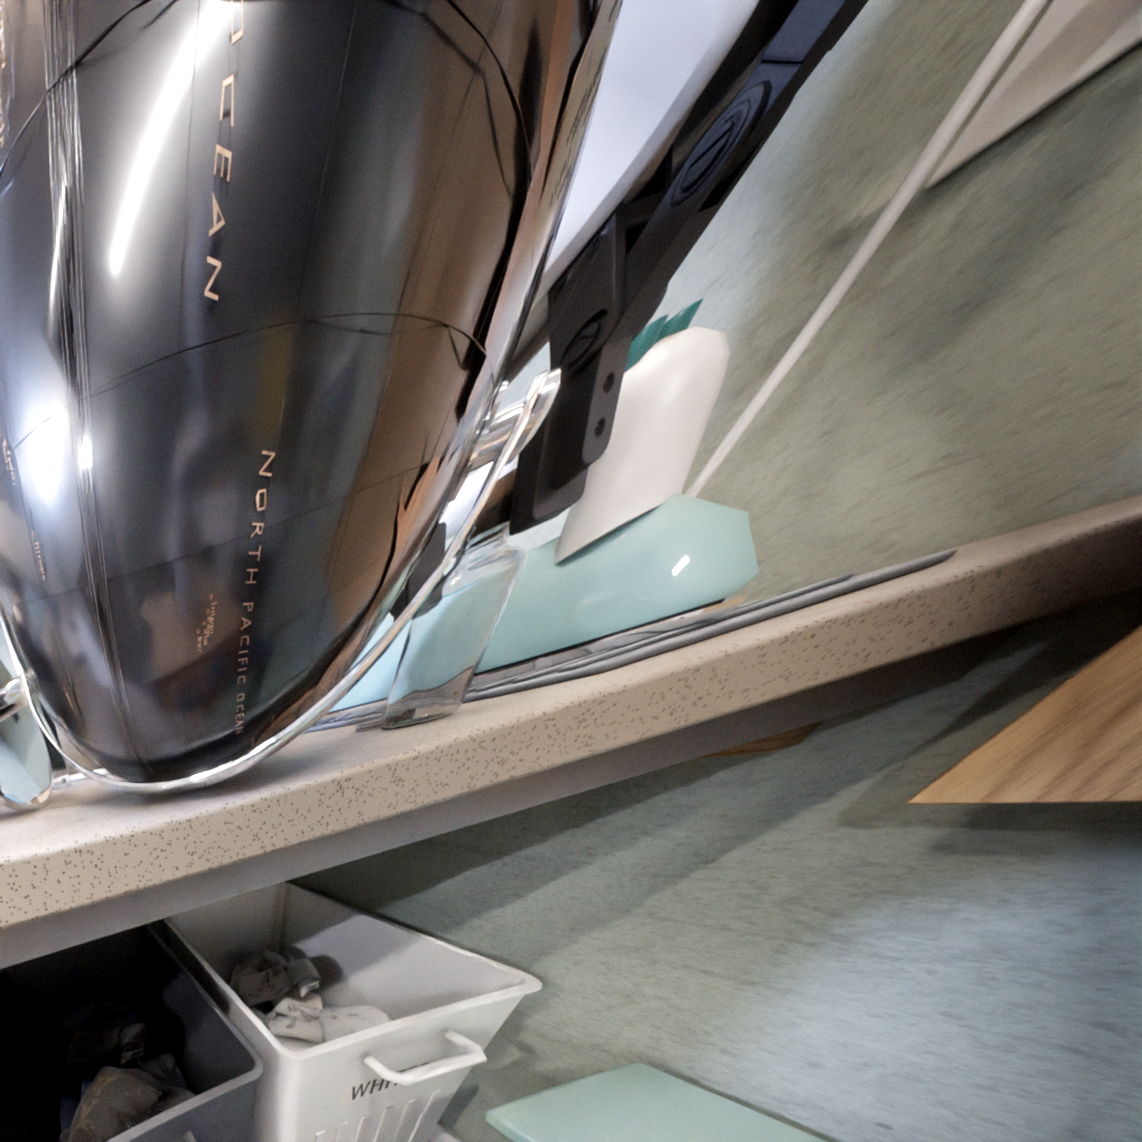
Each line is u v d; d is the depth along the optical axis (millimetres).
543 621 293
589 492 279
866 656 230
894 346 323
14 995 701
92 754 185
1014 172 306
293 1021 600
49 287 97
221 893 217
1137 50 292
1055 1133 349
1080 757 235
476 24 87
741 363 356
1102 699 230
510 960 529
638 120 171
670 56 167
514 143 96
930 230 318
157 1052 696
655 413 263
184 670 126
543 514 202
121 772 190
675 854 403
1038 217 302
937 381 316
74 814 204
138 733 151
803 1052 397
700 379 258
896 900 348
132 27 86
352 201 89
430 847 567
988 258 308
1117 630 296
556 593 289
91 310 95
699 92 167
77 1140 497
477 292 102
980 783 246
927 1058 364
